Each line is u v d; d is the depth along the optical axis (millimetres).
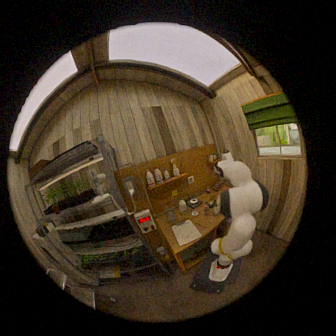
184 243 563
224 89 649
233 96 603
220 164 519
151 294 370
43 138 484
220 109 928
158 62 527
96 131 807
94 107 750
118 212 707
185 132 1139
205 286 321
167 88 1014
